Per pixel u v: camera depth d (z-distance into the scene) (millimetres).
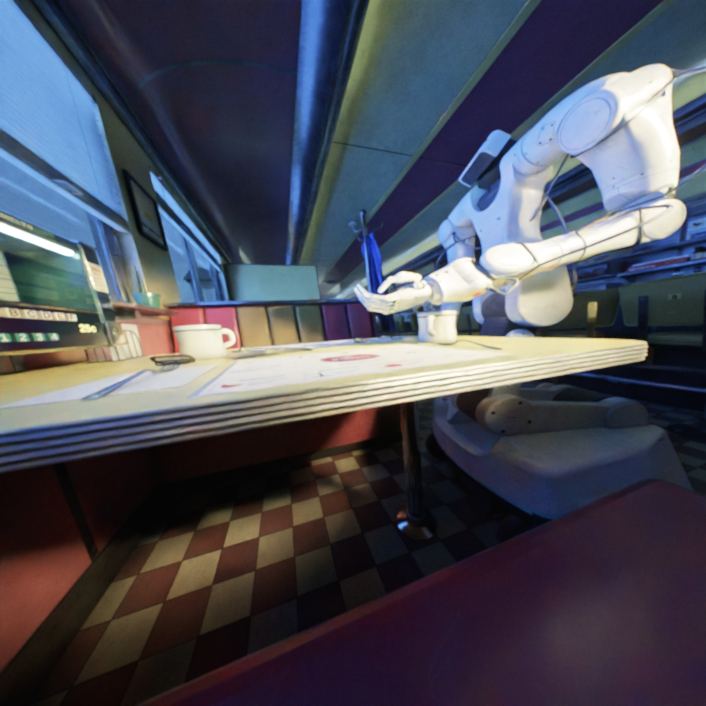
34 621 417
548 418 641
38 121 601
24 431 128
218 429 161
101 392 195
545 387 860
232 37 1069
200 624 481
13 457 128
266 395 167
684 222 2323
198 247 1815
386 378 196
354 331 1366
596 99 360
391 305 466
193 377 254
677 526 272
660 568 229
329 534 674
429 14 1146
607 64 1432
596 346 306
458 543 622
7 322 312
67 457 136
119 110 944
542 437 608
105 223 854
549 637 185
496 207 592
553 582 223
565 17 1195
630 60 1417
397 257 5176
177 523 750
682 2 1164
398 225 3545
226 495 867
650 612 197
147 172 1148
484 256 441
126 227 905
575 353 267
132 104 1036
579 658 173
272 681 171
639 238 432
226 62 1157
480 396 685
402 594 224
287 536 676
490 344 414
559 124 417
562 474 474
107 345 479
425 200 2877
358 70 1372
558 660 172
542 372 252
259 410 165
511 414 630
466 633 191
